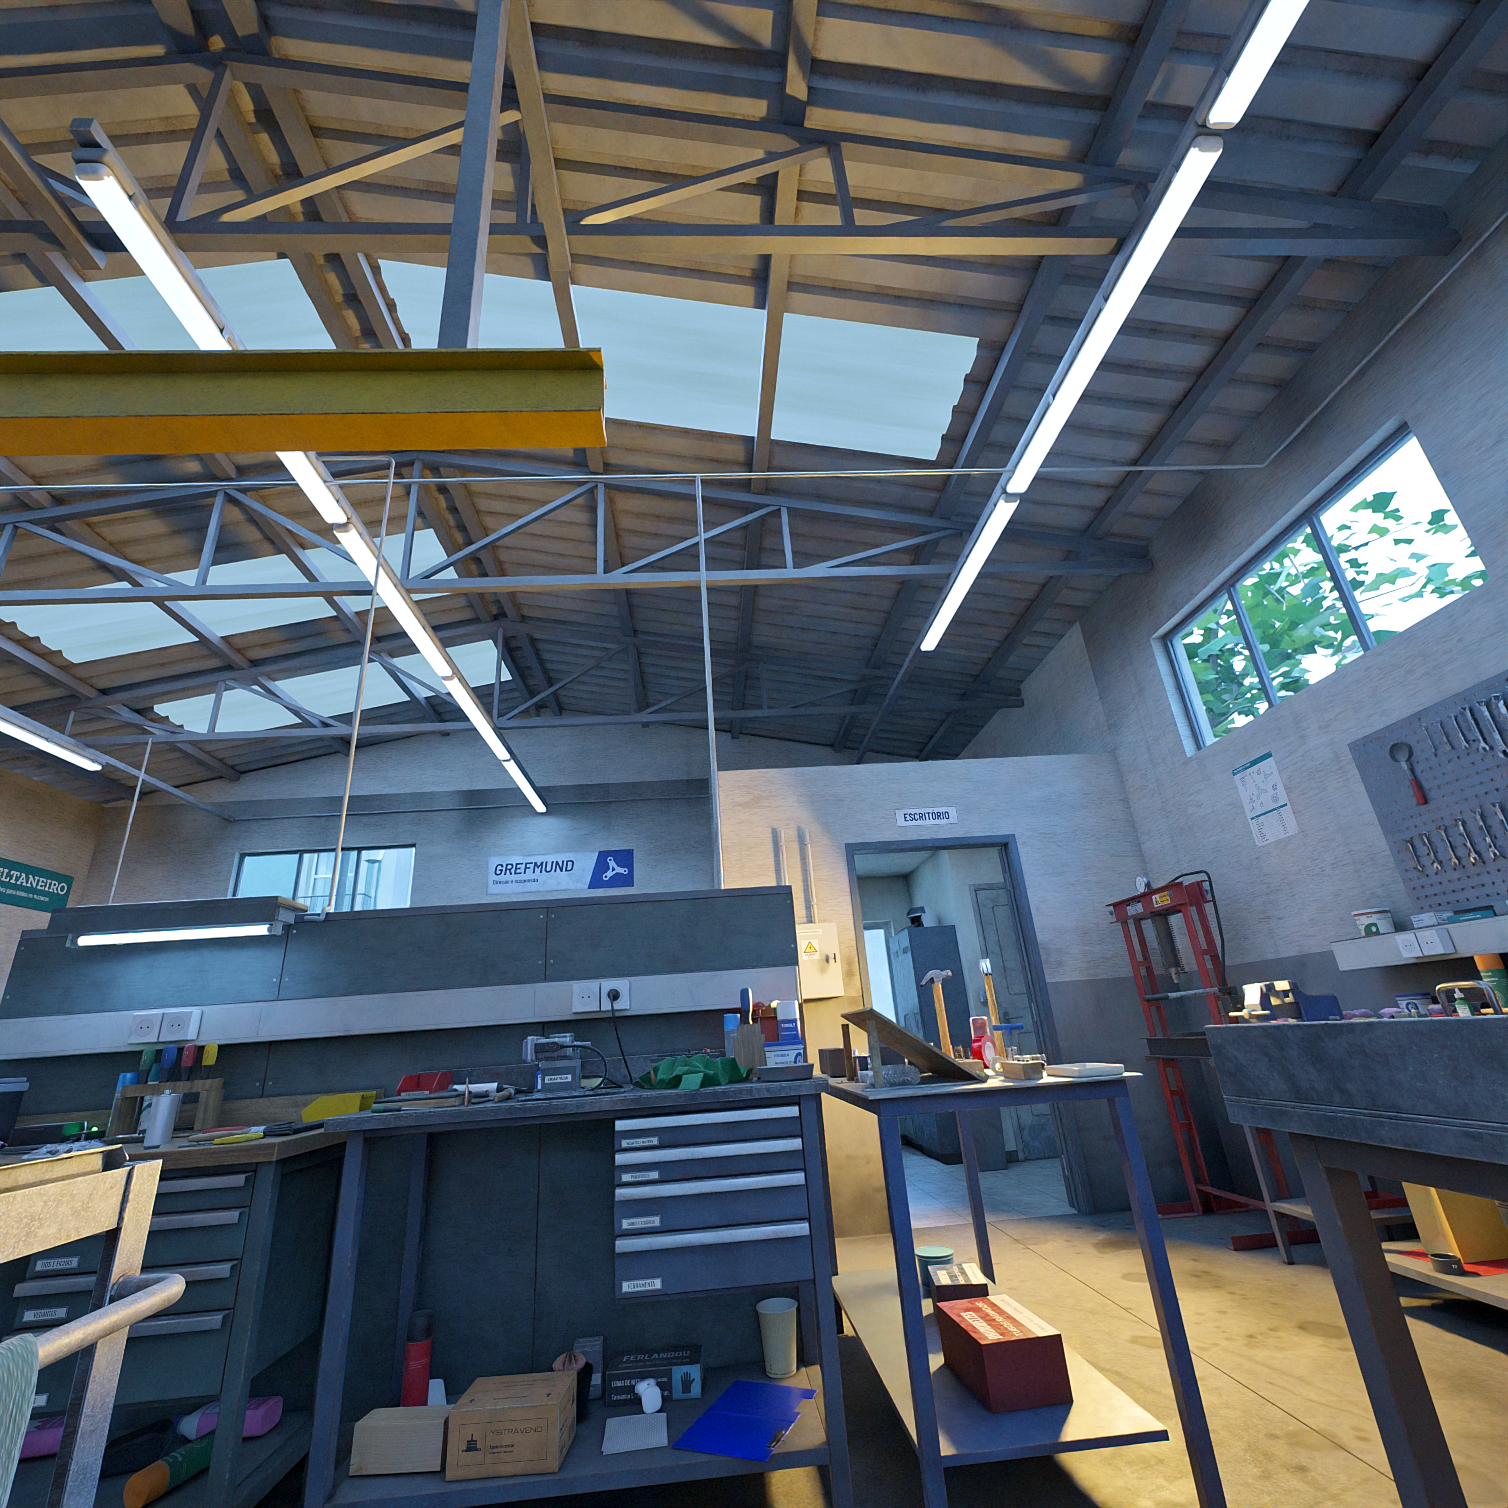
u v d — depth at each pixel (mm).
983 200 2991
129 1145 1907
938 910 6823
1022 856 4737
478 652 6987
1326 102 2573
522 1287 2123
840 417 4088
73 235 2294
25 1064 2274
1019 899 4640
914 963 6253
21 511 4403
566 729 8265
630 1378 1880
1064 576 4974
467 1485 1556
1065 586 5091
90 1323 664
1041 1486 1707
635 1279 1697
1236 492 3836
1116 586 4942
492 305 3705
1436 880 2866
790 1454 1592
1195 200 2760
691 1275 1705
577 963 2467
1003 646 5958
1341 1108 735
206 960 2413
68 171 3021
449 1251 2147
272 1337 1779
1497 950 2510
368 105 2943
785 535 4501
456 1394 2024
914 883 7544
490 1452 1593
